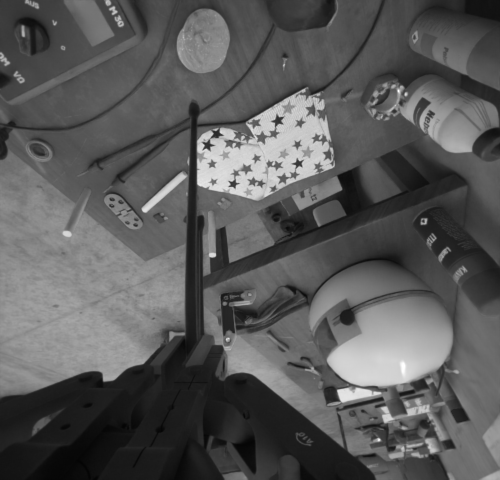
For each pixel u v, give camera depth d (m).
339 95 0.390
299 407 4.665
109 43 0.290
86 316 2.237
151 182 0.455
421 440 2.782
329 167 0.461
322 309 0.654
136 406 0.109
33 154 0.397
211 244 0.448
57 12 0.270
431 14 0.319
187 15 0.313
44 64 0.297
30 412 0.092
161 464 0.059
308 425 0.080
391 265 0.625
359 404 1.610
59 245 1.694
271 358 0.987
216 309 0.734
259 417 0.084
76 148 0.404
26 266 1.788
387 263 0.632
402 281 0.577
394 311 0.540
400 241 0.619
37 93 0.321
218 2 0.308
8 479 0.057
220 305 0.662
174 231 0.533
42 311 2.133
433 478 3.784
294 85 0.375
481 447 1.305
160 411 0.080
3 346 2.423
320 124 0.412
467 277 0.461
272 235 1.589
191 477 0.066
